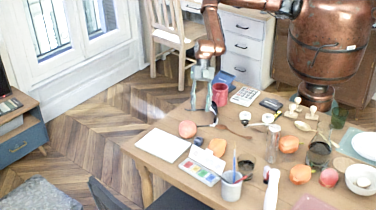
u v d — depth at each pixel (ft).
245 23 10.358
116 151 9.361
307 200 4.755
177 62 13.056
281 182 5.051
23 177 8.676
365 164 5.271
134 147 5.721
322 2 5.798
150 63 12.023
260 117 6.257
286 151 5.416
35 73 9.805
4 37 8.621
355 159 5.360
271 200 4.487
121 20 11.516
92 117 10.554
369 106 10.632
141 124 10.237
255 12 10.131
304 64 6.453
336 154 5.464
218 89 6.651
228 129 5.970
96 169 8.854
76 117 10.571
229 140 5.798
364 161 5.296
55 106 10.483
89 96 11.349
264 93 6.845
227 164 5.368
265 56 10.599
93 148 9.472
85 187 8.389
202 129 6.037
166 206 6.000
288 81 10.850
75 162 9.066
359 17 5.781
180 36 10.637
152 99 11.218
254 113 6.353
